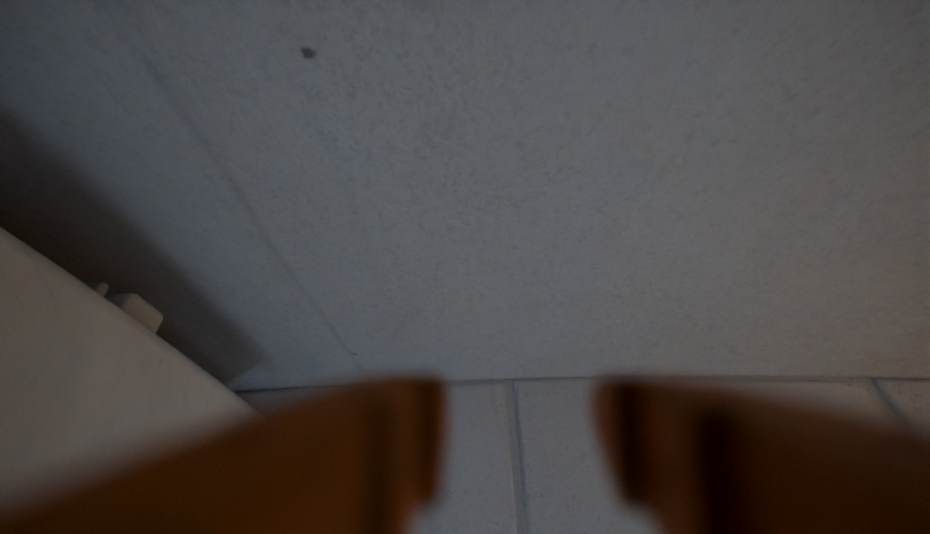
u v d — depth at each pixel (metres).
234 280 0.449
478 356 0.587
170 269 0.434
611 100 0.290
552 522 0.532
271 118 0.301
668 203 0.363
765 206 0.367
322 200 0.360
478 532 0.531
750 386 0.611
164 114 0.301
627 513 0.532
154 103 0.295
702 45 0.264
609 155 0.324
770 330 0.524
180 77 0.280
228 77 0.279
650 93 0.286
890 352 0.557
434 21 0.251
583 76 0.277
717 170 0.337
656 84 0.282
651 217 0.376
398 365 0.609
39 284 0.267
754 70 0.277
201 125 0.306
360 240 0.399
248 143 0.317
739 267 0.430
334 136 0.311
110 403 0.306
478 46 0.262
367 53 0.265
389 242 0.401
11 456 0.253
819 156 0.329
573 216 0.374
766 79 0.282
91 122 0.307
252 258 0.420
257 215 0.374
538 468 0.567
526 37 0.258
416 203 0.362
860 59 0.275
